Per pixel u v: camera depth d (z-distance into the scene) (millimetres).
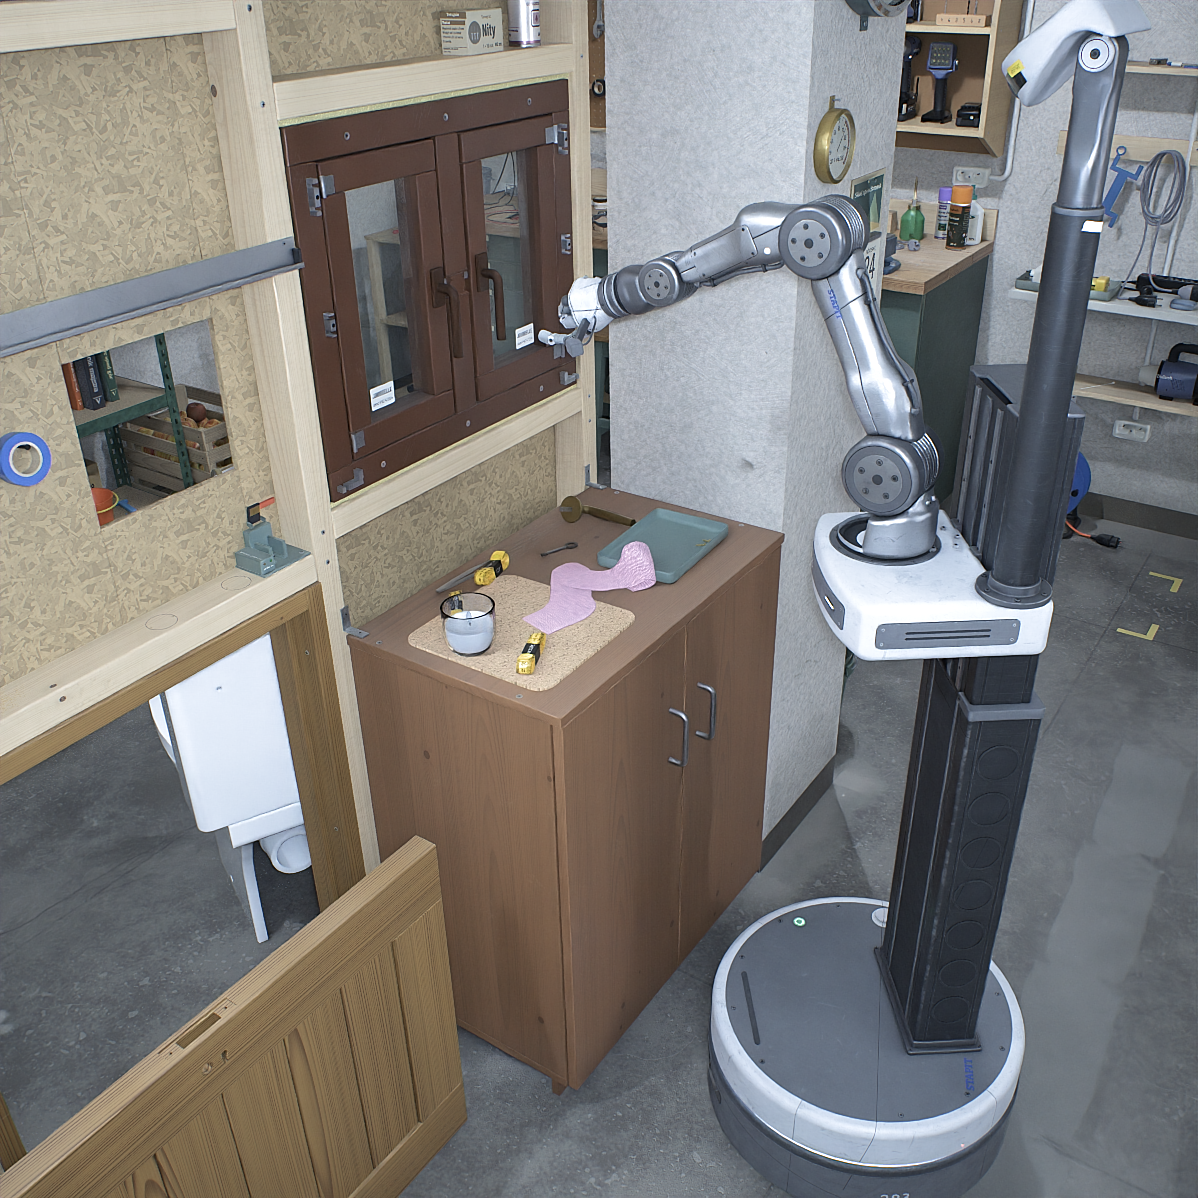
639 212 2081
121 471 4192
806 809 2763
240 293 1607
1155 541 3967
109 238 1423
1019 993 2296
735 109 1900
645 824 1974
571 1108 2091
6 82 1269
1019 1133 2022
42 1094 2129
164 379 3770
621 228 2116
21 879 2628
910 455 1432
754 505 2205
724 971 2044
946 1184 1843
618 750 1819
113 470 4165
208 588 1675
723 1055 1932
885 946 2037
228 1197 1563
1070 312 1233
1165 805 2774
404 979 1766
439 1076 1929
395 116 1664
